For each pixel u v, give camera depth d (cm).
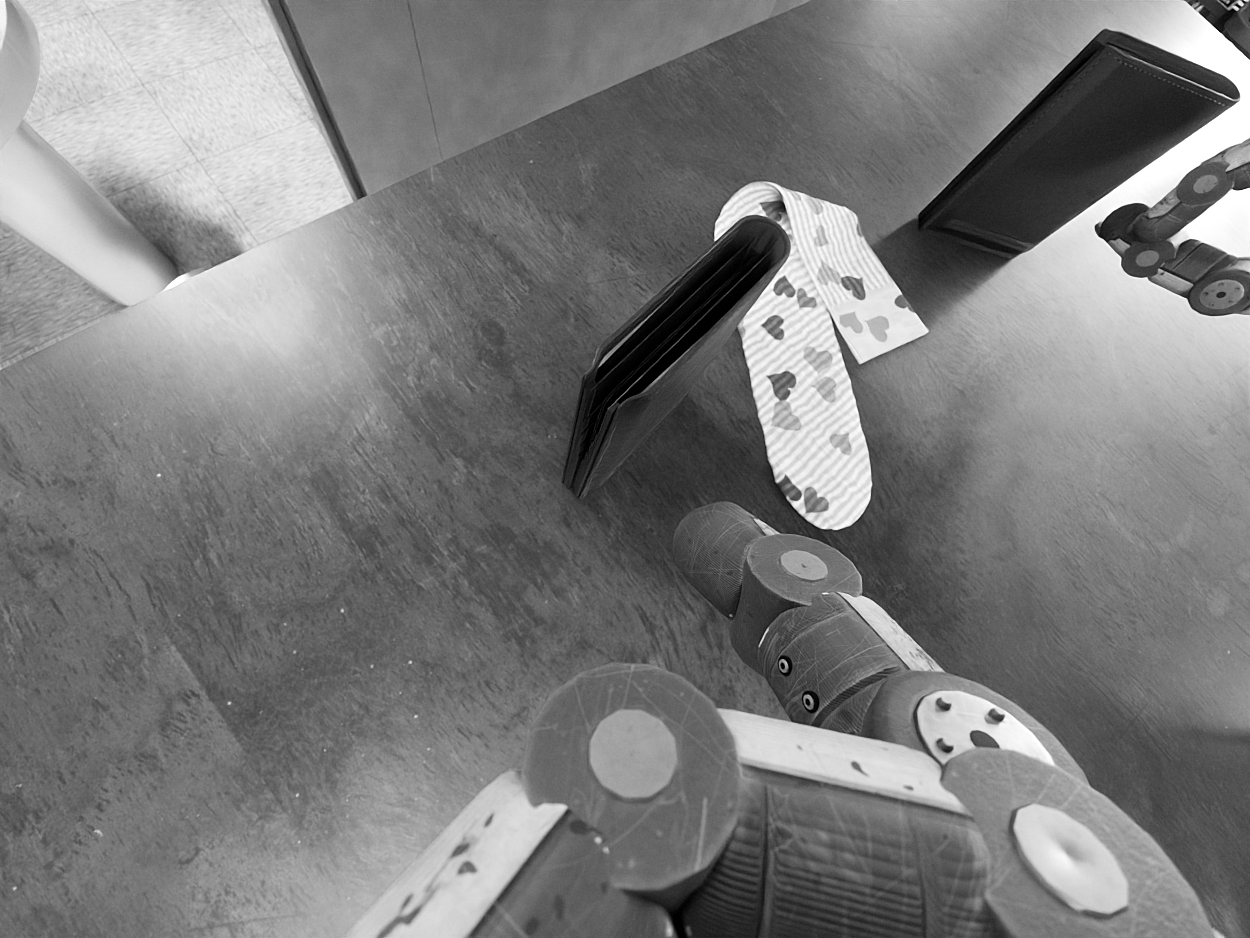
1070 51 46.3
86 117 112.1
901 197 35.9
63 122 110.7
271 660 20.9
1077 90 24.9
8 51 65.2
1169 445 34.2
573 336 27.8
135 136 113.0
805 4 40.3
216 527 21.9
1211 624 30.6
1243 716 29.2
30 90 68.3
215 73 121.5
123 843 18.4
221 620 21.0
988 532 29.4
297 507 22.8
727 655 24.5
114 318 23.5
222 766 19.6
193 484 22.2
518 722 22.0
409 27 54.5
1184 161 44.8
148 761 19.2
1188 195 23.8
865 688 7.3
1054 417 32.9
